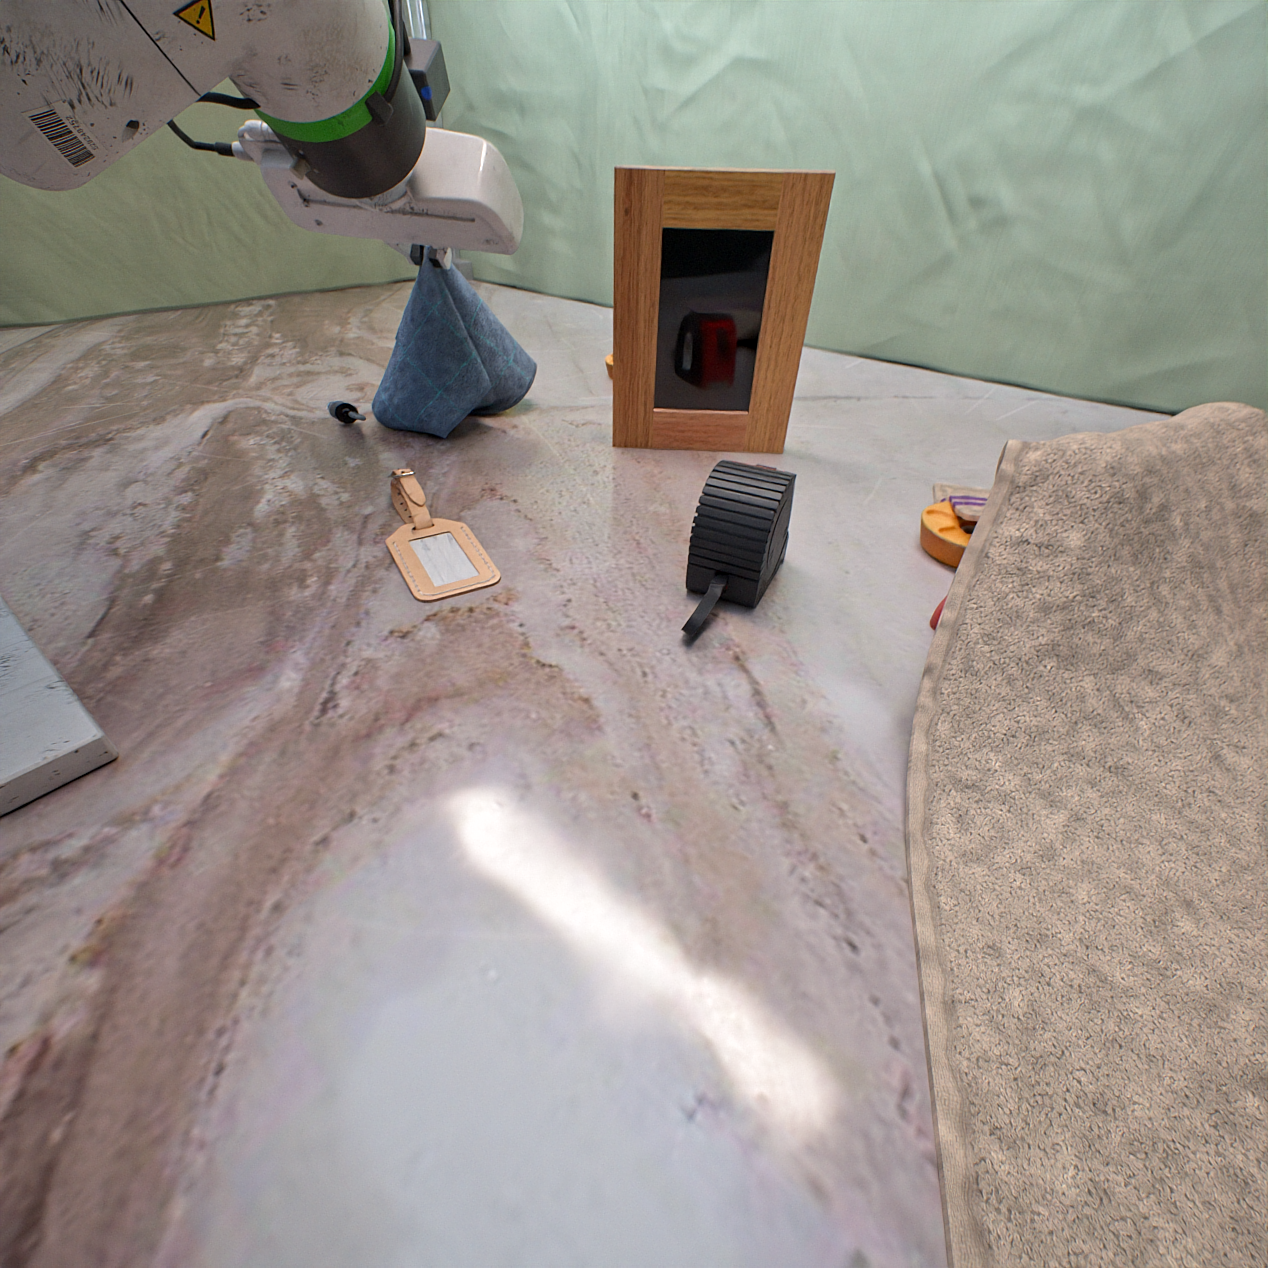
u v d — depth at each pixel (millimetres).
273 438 615
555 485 546
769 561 399
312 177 439
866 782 296
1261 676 324
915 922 239
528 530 481
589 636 379
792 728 322
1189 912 245
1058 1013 215
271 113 382
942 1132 188
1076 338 746
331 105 376
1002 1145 186
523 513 503
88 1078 198
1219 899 249
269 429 633
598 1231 172
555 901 246
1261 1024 214
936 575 442
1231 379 685
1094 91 655
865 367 866
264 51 340
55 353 820
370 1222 173
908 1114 195
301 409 682
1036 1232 172
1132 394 743
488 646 369
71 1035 207
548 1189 179
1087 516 297
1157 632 309
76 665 348
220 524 477
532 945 232
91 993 217
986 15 678
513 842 266
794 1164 184
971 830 269
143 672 345
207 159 998
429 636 375
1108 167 672
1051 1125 190
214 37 317
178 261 1019
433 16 1109
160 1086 197
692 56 876
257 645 365
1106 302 713
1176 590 314
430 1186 179
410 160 441
